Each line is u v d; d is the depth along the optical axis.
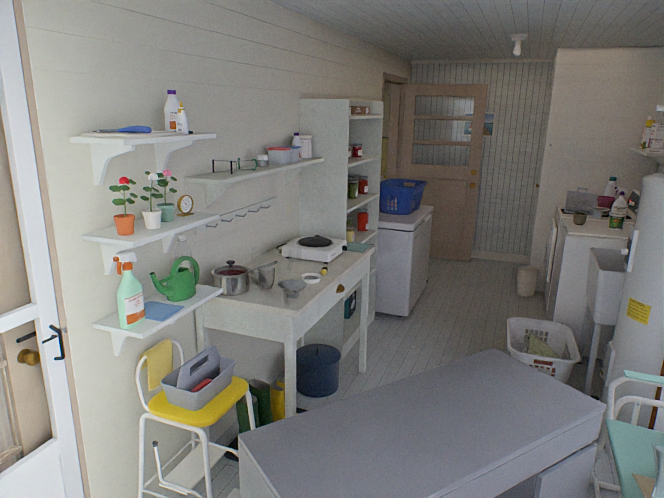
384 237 4.128
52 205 1.583
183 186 2.181
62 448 1.740
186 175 2.196
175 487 2.006
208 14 2.210
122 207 1.868
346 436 1.544
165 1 1.951
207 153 2.318
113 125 1.778
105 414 1.902
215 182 2.124
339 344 3.505
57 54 1.539
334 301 2.645
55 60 1.533
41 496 1.697
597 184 4.589
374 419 1.631
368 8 2.848
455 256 5.969
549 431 1.587
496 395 1.782
